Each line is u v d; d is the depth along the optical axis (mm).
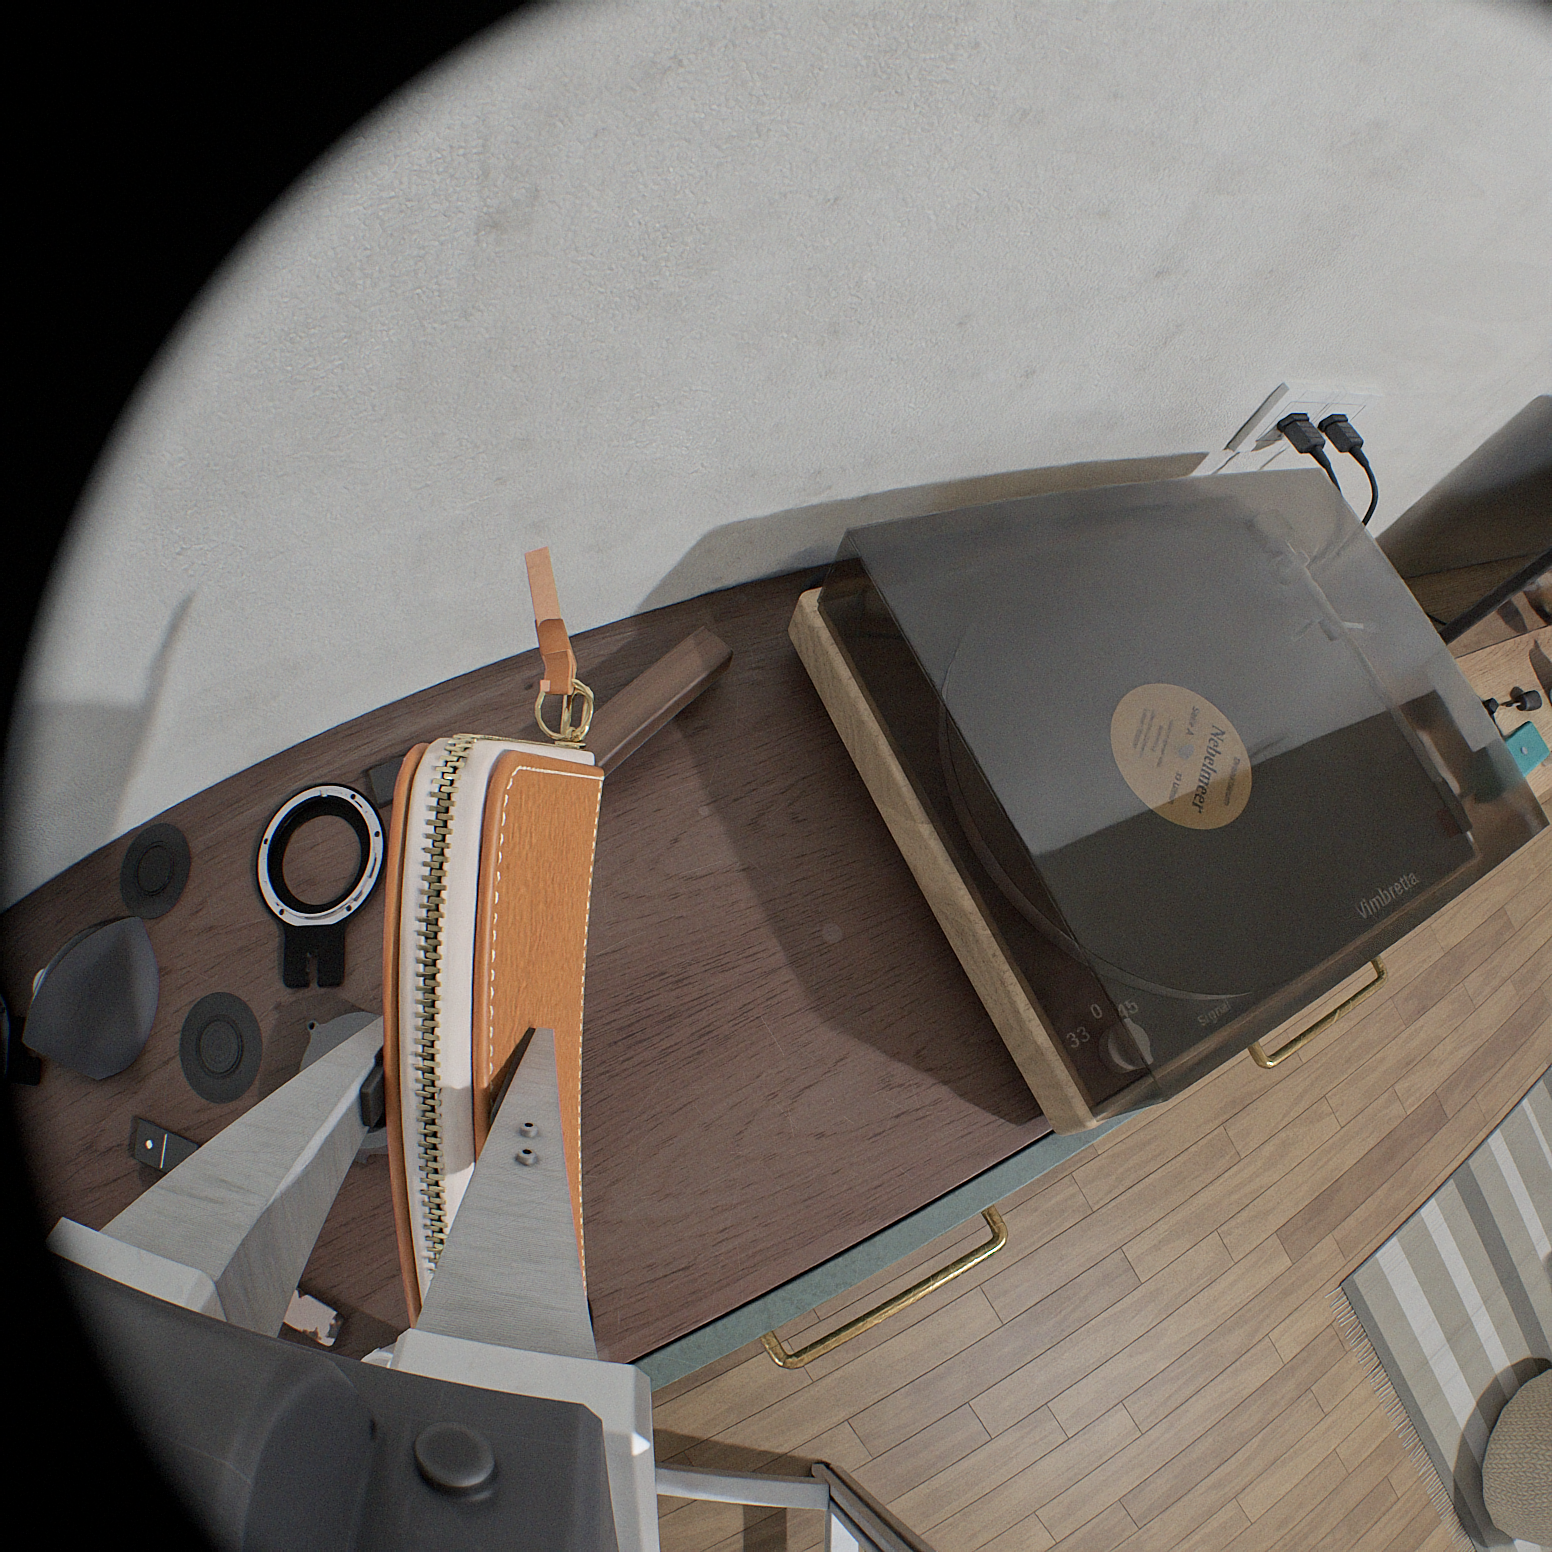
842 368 435
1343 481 925
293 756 422
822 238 336
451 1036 119
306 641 365
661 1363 421
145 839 357
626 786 512
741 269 330
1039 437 598
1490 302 634
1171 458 715
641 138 230
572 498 414
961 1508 1161
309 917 397
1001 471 620
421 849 116
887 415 496
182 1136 331
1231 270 488
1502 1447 1453
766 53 217
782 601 595
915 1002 546
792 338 393
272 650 349
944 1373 1228
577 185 236
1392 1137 1692
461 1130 121
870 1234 491
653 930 494
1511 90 348
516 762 125
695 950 501
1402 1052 1768
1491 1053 1881
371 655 413
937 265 389
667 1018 483
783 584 599
